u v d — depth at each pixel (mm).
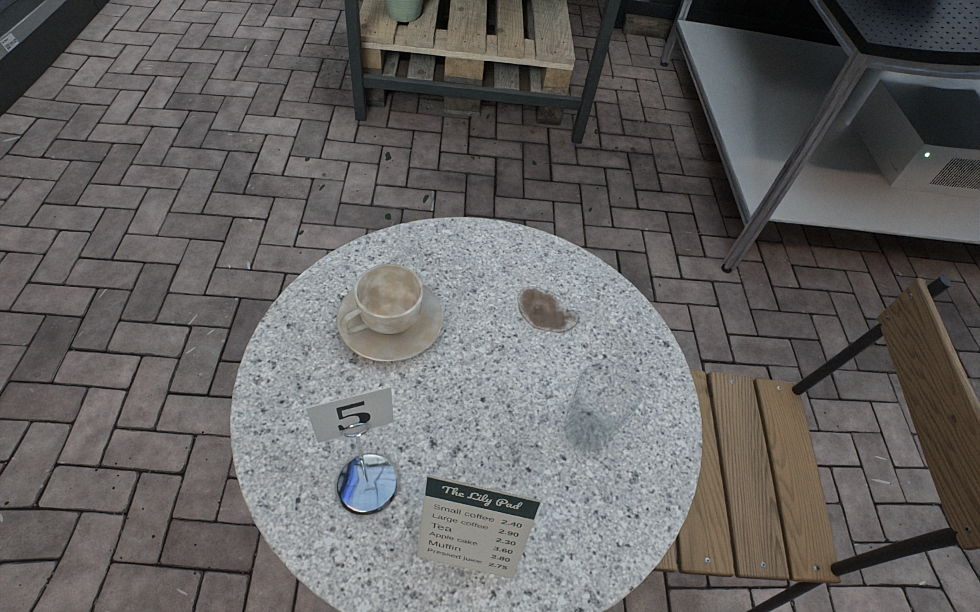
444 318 789
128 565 1209
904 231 1822
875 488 1525
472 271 846
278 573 1243
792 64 2375
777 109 2145
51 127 1973
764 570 910
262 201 1877
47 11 2155
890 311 915
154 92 2147
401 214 1918
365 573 593
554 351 779
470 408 713
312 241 1801
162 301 1612
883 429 1639
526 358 766
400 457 668
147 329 1552
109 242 1708
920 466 1580
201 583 1213
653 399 755
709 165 2264
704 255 1973
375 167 2033
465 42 2044
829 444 1591
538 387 743
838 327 1848
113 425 1386
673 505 675
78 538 1226
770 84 2248
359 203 1923
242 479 635
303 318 765
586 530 645
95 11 2401
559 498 662
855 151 2053
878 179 1971
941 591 1380
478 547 572
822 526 963
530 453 689
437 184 2021
